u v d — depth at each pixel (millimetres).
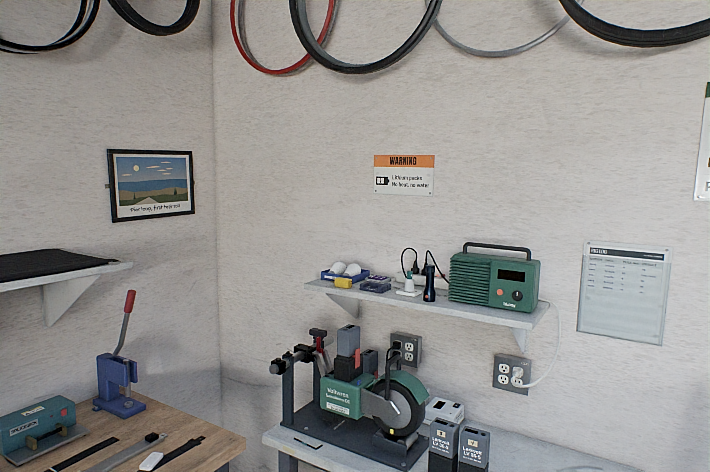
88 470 1402
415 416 1476
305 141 2006
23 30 1563
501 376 1628
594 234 1474
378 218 1865
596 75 1423
